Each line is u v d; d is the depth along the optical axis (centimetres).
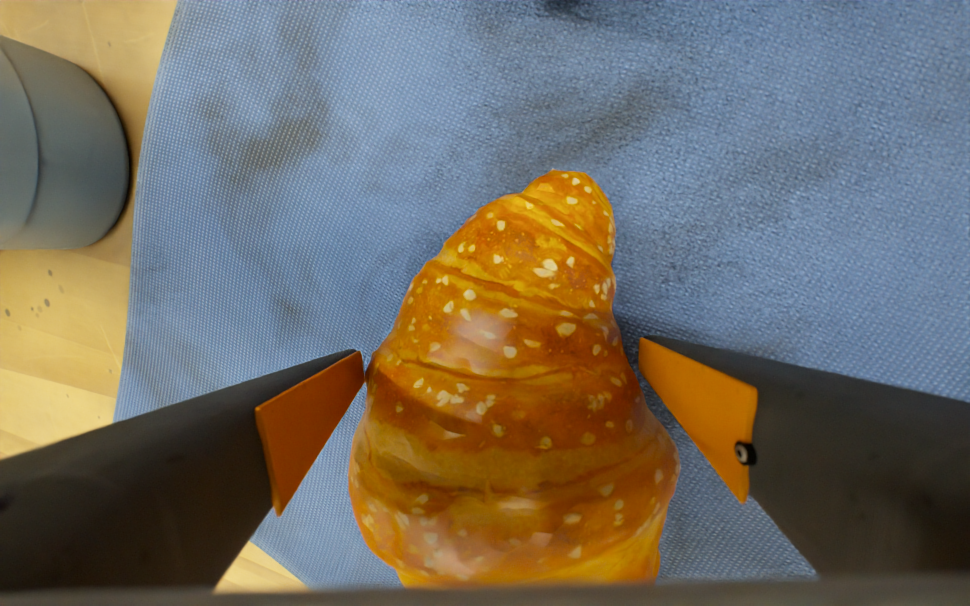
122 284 15.6
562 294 8.5
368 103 12.0
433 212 12.1
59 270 16.3
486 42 11.0
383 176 12.3
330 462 14.4
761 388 5.8
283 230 13.4
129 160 14.6
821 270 9.9
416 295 9.5
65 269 16.2
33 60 12.4
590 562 7.9
